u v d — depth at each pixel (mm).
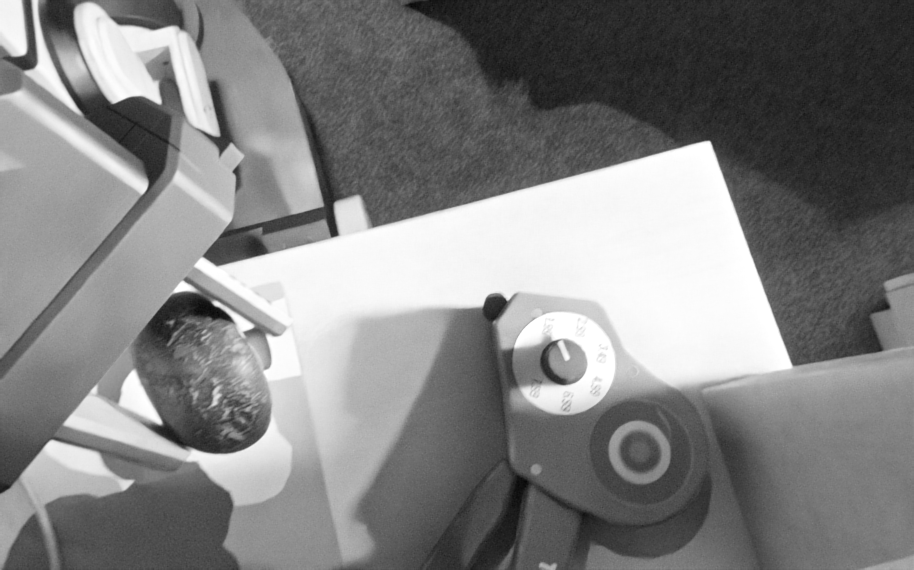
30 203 176
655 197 528
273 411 494
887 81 1521
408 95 1507
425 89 1510
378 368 502
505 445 481
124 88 838
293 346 503
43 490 483
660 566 479
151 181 195
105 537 478
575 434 445
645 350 506
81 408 226
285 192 1287
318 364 502
